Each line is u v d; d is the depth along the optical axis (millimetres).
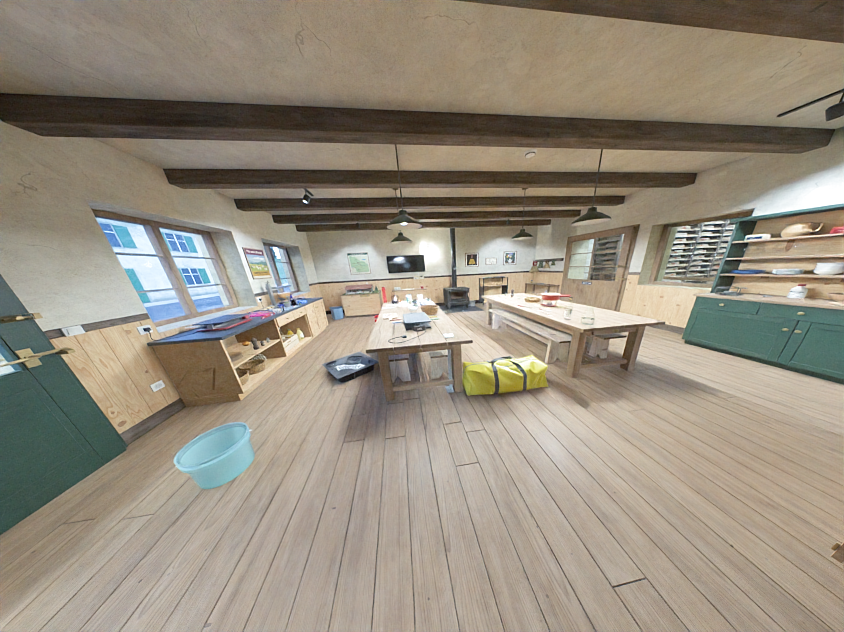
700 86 1289
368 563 822
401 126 1386
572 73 1156
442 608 705
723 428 1369
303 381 2220
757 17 808
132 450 1426
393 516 973
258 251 3124
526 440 1351
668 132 1636
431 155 1937
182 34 880
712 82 1263
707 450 1222
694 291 2824
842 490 989
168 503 1077
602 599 707
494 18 878
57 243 1275
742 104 1466
